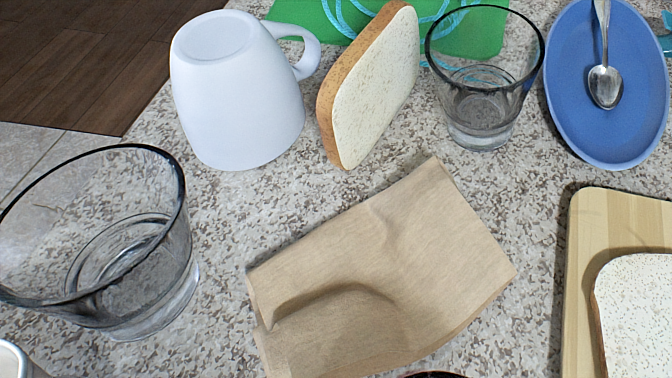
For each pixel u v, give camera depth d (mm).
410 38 456
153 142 470
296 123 462
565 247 409
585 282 377
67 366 364
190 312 381
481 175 447
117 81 1696
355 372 332
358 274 390
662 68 508
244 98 410
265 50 416
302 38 546
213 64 393
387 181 443
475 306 364
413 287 383
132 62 1747
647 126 471
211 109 408
